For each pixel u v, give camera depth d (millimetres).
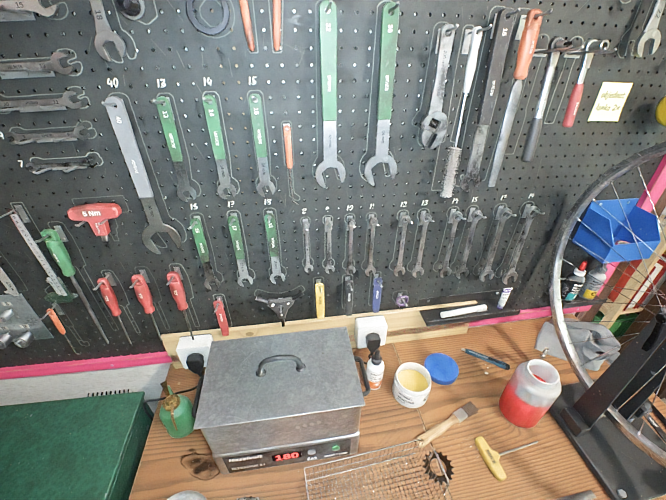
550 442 713
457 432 735
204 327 819
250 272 742
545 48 559
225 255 705
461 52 544
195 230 636
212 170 615
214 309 790
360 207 695
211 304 779
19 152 521
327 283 799
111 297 676
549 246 849
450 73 561
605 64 591
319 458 666
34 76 465
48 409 742
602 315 2111
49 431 699
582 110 639
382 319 860
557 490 632
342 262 768
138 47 469
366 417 766
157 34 464
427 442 708
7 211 553
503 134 602
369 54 525
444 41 506
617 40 568
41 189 562
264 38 489
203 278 731
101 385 919
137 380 930
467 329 979
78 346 790
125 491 666
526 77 584
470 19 516
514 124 634
